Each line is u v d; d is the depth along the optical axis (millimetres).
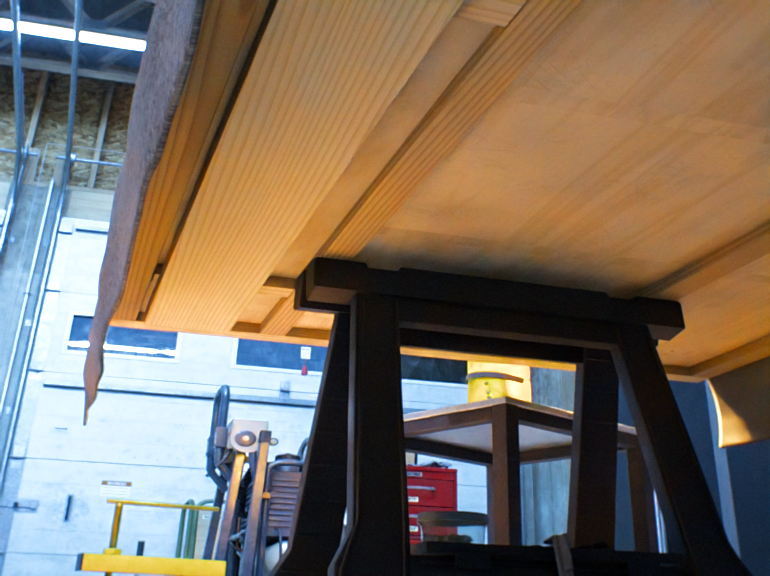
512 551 1245
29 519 5386
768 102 1099
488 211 1387
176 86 674
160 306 1646
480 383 2118
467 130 1129
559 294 1590
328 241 1479
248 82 985
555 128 1163
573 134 1176
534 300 1569
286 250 1402
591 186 1306
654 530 2012
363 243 1451
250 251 1408
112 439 5697
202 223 1317
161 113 734
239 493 3431
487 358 2010
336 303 1515
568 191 1322
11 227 6211
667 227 1426
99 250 6212
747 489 3339
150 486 5631
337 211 1398
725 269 1519
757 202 1342
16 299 6007
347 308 1555
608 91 1084
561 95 1094
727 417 2073
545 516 6070
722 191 1312
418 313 1499
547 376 6391
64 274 6080
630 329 1597
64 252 6144
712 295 1692
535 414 1894
